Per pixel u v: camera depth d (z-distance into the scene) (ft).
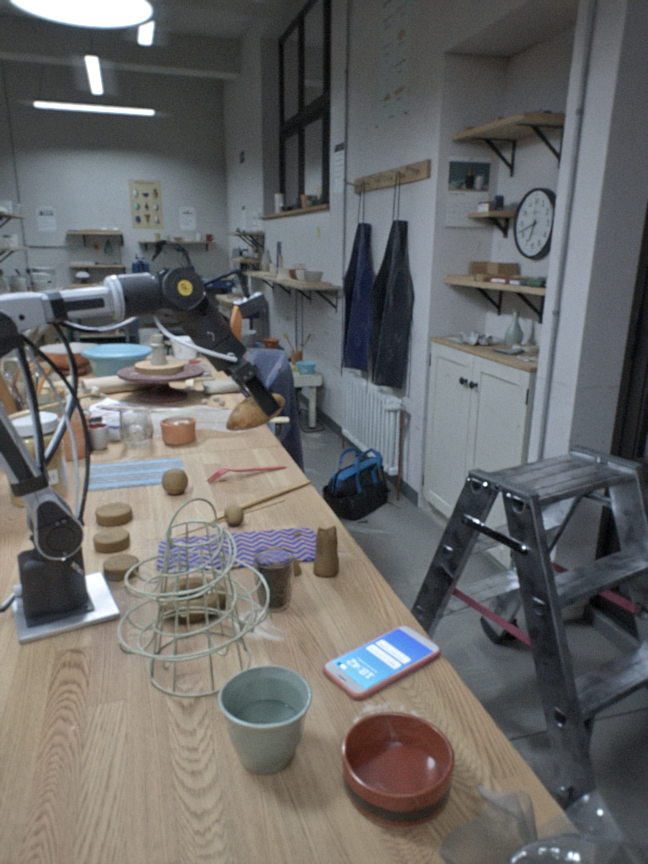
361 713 2.405
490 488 5.086
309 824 1.949
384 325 10.618
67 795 2.047
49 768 2.150
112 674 2.611
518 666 6.792
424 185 9.717
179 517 4.096
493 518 8.563
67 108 25.312
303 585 3.295
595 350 6.667
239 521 3.946
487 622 7.231
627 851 4.760
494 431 8.376
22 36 20.674
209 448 5.470
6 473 2.712
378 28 10.951
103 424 5.485
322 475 12.307
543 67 8.423
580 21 6.289
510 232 9.388
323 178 16.358
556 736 4.866
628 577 5.206
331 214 14.131
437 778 2.089
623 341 6.738
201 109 26.684
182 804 2.015
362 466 10.637
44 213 26.075
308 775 2.125
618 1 5.813
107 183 26.432
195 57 22.231
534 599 4.863
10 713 2.397
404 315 10.527
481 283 8.723
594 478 5.271
